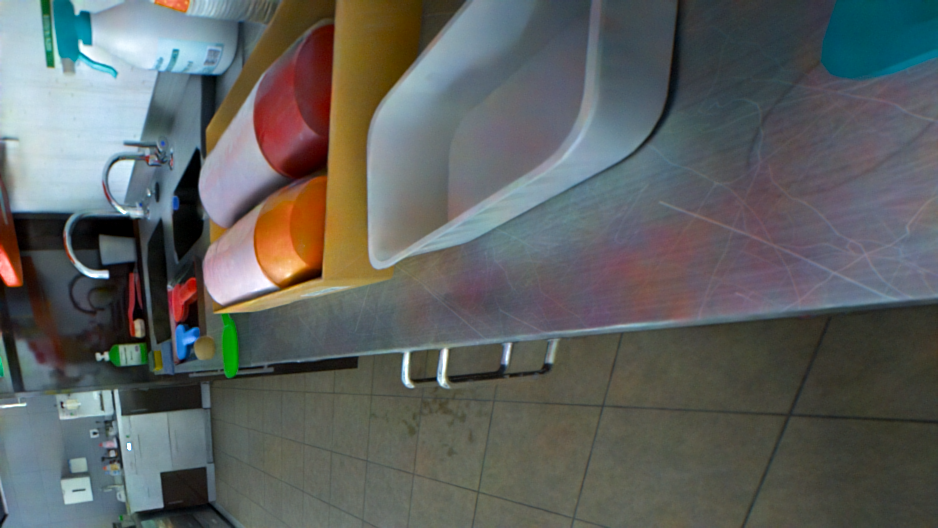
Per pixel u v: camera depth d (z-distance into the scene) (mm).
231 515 4123
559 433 1149
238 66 625
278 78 372
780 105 178
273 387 2789
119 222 1538
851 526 726
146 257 1499
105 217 1491
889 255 160
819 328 725
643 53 196
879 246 162
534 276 281
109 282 1726
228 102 523
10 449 4349
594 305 252
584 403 1081
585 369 1067
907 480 669
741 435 831
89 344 1781
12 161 1107
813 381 739
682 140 207
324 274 382
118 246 1693
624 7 187
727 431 848
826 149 169
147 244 1451
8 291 1648
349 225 372
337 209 364
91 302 1733
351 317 468
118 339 1804
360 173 358
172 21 582
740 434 832
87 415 4055
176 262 1126
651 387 950
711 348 851
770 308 189
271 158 420
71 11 577
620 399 1008
